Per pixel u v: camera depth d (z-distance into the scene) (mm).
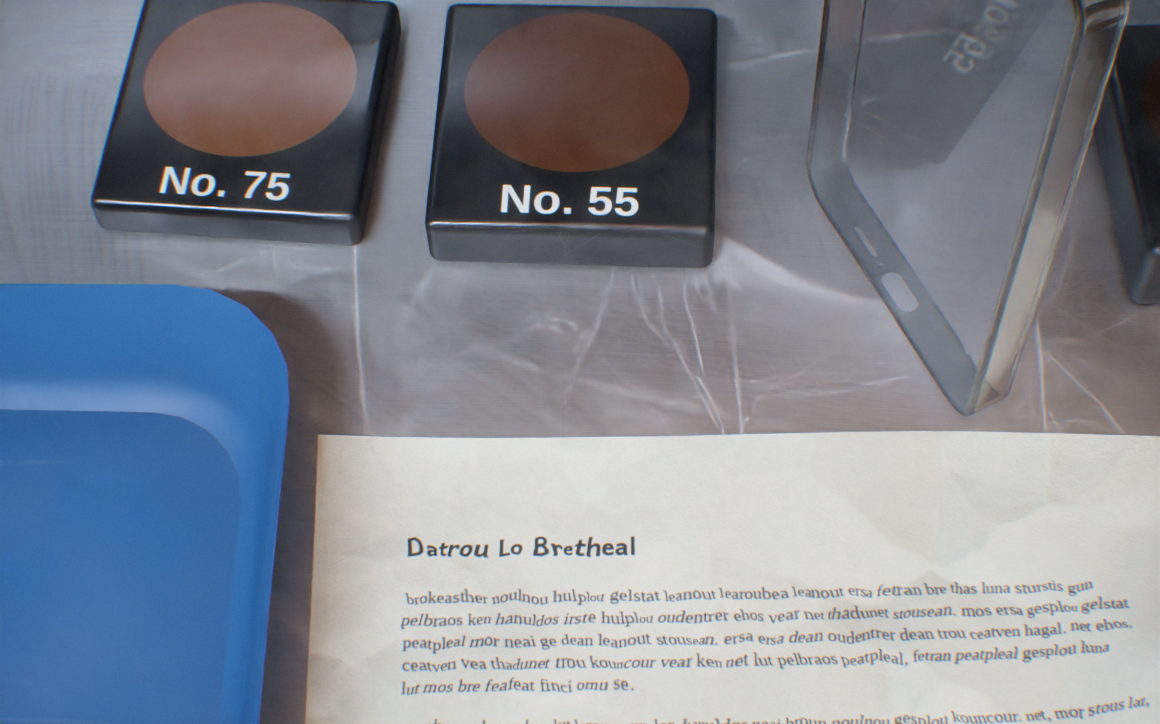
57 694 462
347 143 517
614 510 482
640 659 464
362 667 465
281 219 509
